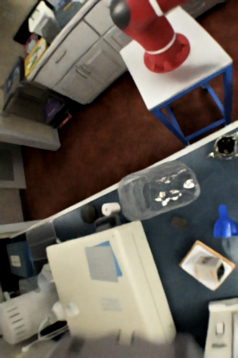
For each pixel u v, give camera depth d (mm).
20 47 1492
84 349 52
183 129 1307
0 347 587
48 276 679
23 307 631
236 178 401
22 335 554
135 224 521
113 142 1747
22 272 1026
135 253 455
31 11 1180
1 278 1098
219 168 431
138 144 1564
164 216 524
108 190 671
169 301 482
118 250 427
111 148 1759
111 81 1769
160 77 617
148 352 51
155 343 58
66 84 1536
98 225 625
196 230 459
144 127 1533
